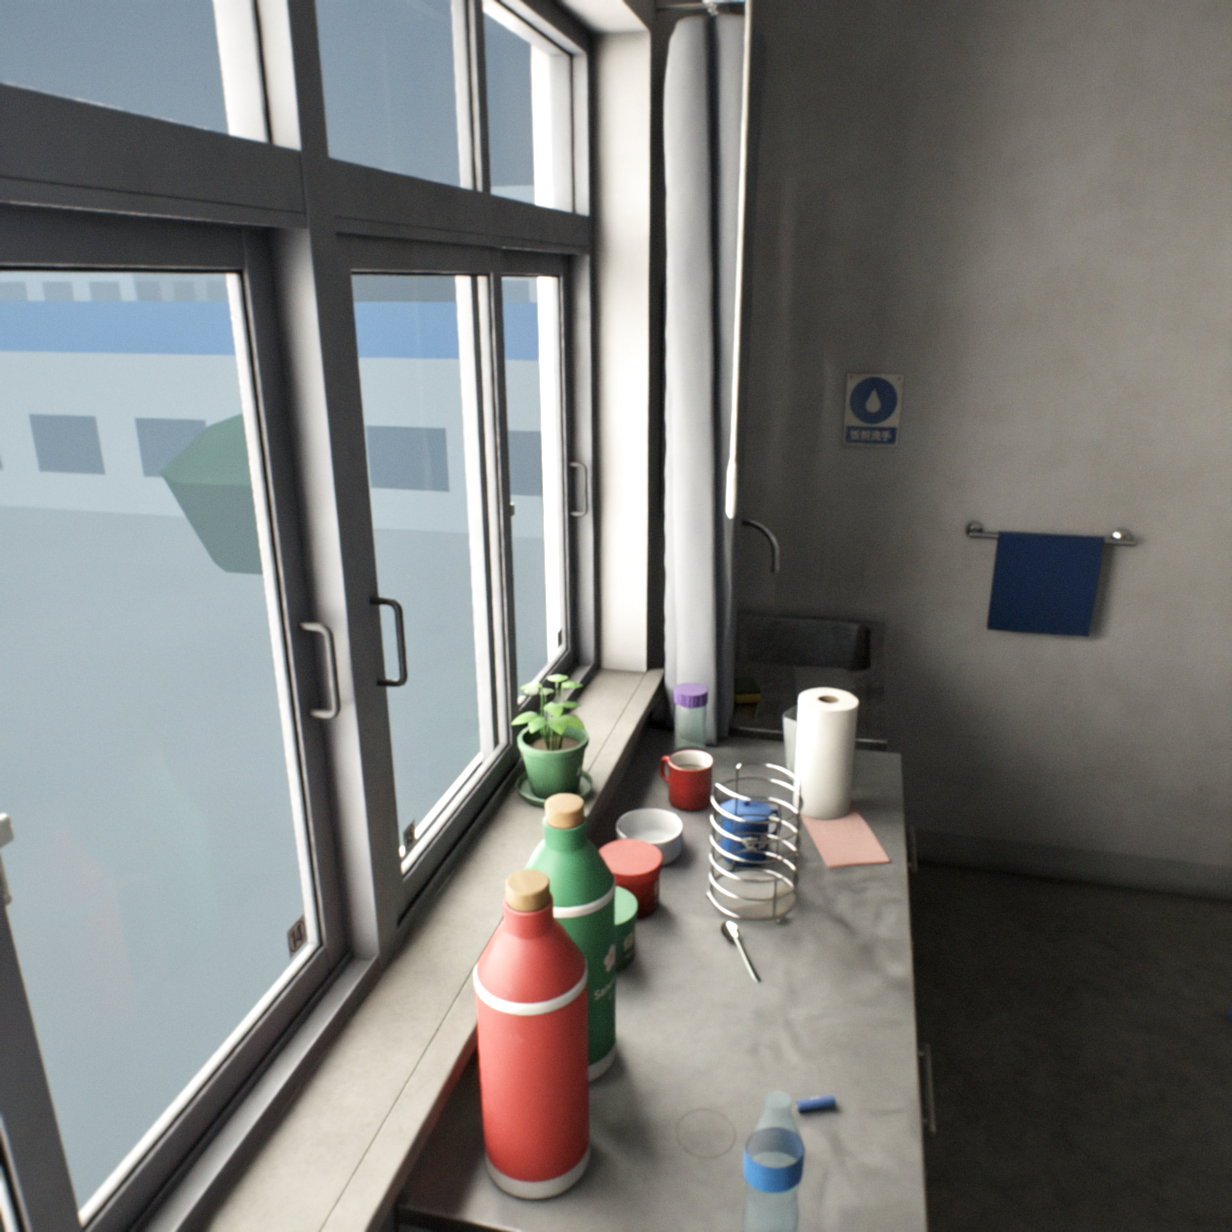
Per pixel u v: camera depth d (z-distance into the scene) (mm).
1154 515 2785
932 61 2568
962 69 2558
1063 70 2507
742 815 1696
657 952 1535
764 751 2191
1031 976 2747
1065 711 3020
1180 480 2741
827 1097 1245
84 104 719
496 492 1643
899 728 3163
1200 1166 2157
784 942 1558
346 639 1157
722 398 1989
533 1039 1046
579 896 1197
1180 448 2716
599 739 1978
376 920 1283
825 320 2830
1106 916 3006
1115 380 2701
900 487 2927
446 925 1407
